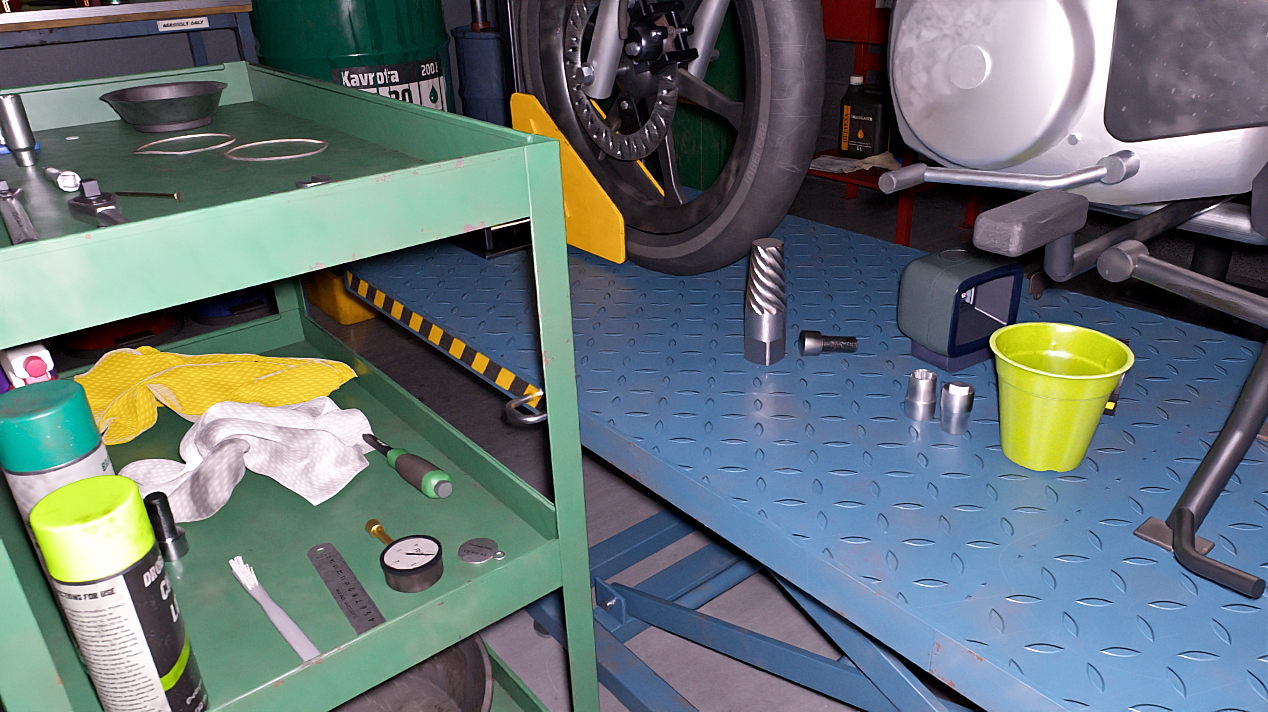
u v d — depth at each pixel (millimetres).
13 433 617
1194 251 2532
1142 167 680
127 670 613
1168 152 663
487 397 2191
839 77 3648
